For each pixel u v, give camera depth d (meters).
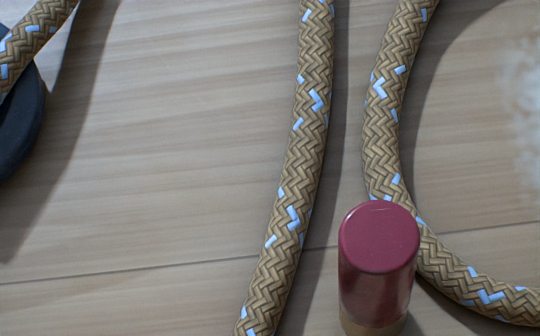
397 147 0.366
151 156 0.378
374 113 0.368
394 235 0.291
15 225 0.370
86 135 0.382
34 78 0.377
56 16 0.379
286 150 0.368
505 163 0.371
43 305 0.359
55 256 0.365
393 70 0.373
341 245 0.291
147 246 0.365
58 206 0.372
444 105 0.380
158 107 0.385
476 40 0.390
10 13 0.403
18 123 0.369
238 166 0.375
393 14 0.386
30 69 0.377
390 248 0.289
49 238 0.368
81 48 0.396
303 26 0.383
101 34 0.397
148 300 0.358
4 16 0.403
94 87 0.389
